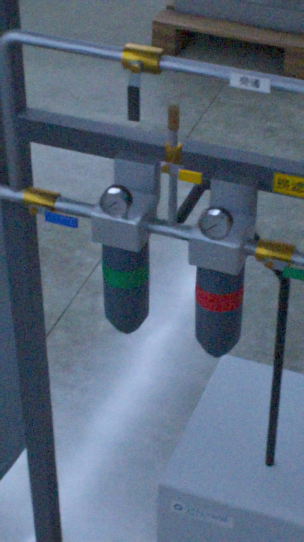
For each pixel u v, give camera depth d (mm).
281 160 1527
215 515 2099
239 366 2352
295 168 1511
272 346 3237
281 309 1902
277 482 2106
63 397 3078
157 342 3252
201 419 2233
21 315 1858
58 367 3171
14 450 2188
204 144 1559
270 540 2084
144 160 1564
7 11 1526
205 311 1578
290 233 3662
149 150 1569
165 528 2177
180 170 1449
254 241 1518
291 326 3305
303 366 3172
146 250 1593
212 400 2275
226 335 1599
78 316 3342
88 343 3249
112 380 3129
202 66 1384
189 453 2163
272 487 2097
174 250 3592
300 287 3446
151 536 2709
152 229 1555
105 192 1513
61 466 2883
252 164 1520
